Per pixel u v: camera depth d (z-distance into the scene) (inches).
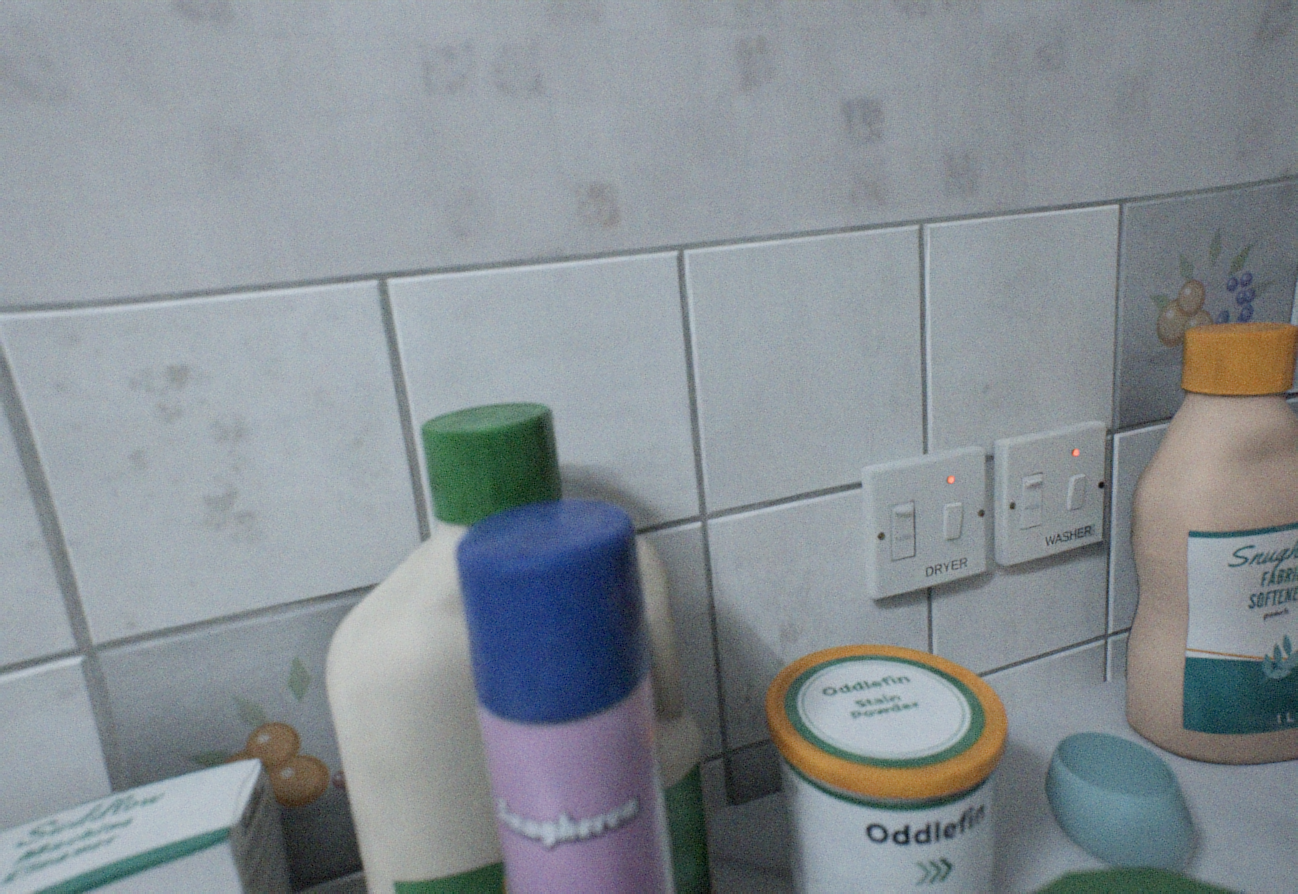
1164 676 18.98
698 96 15.97
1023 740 20.41
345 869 16.23
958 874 12.93
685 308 16.49
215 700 14.82
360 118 14.09
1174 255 20.44
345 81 13.91
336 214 14.25
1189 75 19.83
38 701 13.94
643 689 9.82
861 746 13.14
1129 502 21.53
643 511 16.94
